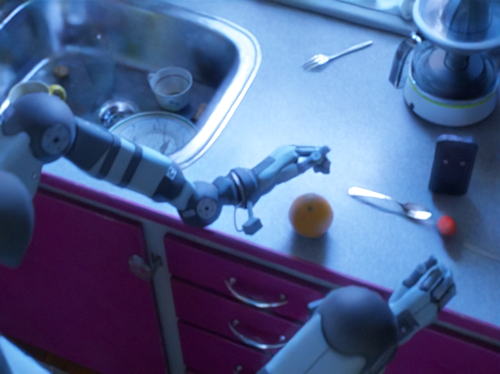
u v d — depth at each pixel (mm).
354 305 939
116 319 1843
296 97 1637
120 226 1567
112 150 1209
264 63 1697
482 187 1491
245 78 1671
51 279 1834
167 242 1541
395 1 1765
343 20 1770
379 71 1675
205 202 1324
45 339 2076
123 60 1915
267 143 1567
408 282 1264
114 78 1893
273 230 1446
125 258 1642
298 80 1665
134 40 1871
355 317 932
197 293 1626
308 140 1569
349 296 949
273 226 1451
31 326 2054
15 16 1814
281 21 1773
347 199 1483
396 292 1265
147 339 1851
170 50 1848
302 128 1587
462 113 1544
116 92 1870
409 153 1543
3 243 782
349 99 1630
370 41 1721
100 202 1527
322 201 1399
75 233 1652
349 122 1594
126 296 1750
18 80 1872
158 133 1775
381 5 1758
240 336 1617
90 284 1777
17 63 1858
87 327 1931
